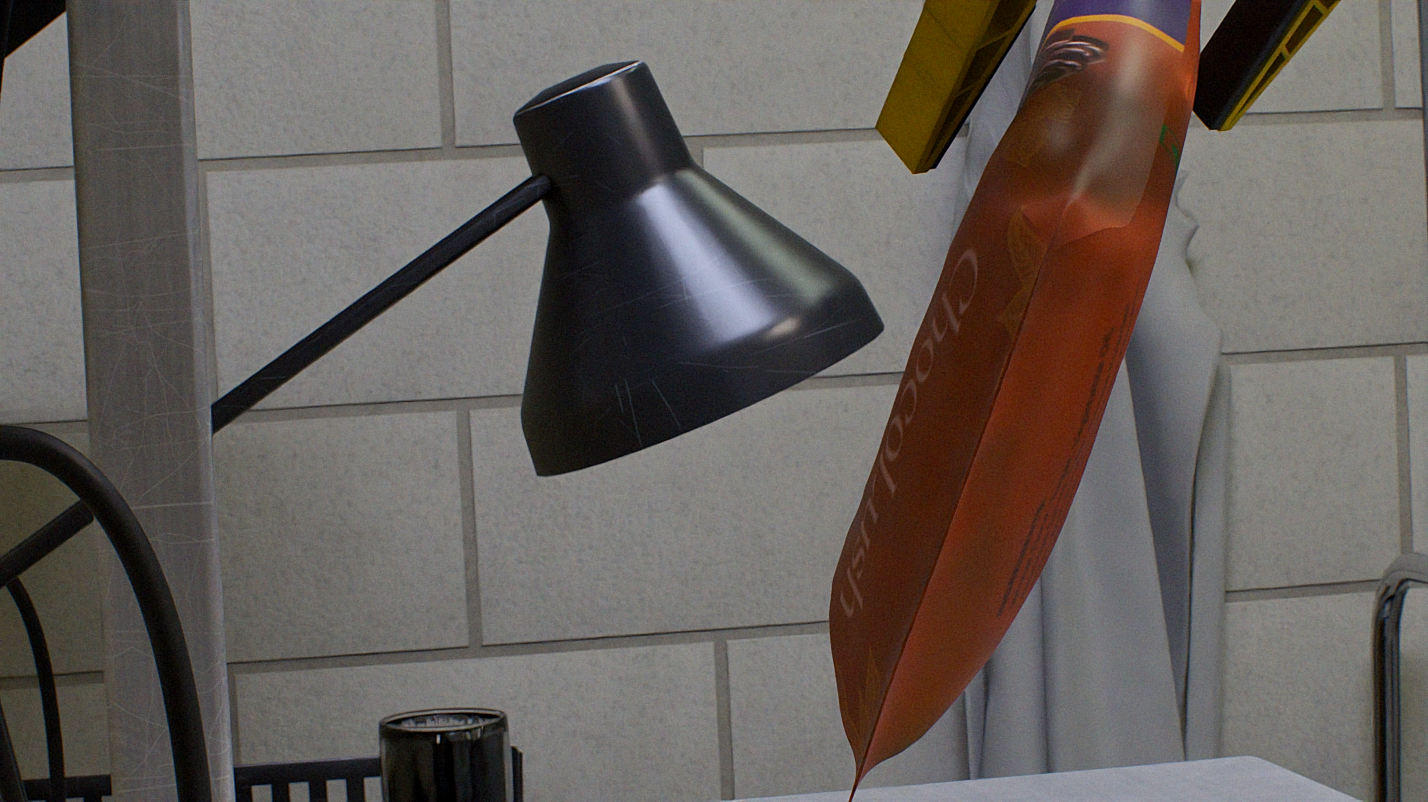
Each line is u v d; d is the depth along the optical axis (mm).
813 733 2718
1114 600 2674
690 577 2692
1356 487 2794
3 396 2583
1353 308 2786
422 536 2650
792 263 1134
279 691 2635
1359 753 2808
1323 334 2782
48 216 2582
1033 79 445
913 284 2714
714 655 2702
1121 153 410
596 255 1131
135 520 601
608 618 2681
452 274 2644
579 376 1123
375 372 2636
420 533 2650
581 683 2680
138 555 599
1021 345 374
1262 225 2767
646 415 1108
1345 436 2790
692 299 1114
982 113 2687
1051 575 2635
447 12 2635
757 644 2705
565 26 2650
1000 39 454
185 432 782
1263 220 2767
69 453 598
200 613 785
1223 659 2780
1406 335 2796
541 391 1140
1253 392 2773
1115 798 953
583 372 1122
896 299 2712
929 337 392
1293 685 2793
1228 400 2726
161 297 780
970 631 398
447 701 2661
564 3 2649
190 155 780
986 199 392
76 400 2594
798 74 2687
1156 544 2728
